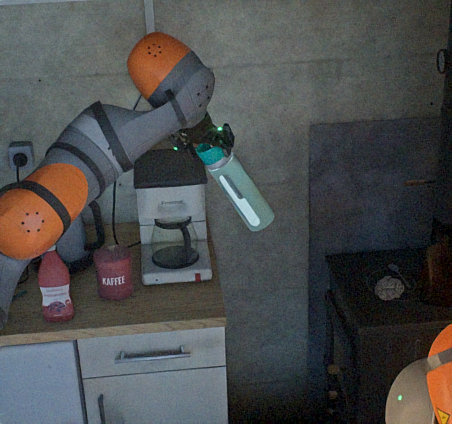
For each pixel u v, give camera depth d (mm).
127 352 2045
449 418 936
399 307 2232
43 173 1384
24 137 2367
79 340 2017
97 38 2267
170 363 2072
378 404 2275
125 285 2068
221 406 2145
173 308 2029
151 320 1981
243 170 1830
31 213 1346
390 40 2352
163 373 2083
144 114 1465
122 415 2126
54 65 2287
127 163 1474
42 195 1355
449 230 2234
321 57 2353
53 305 1964
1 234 1358
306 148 2468
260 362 2784
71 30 2251
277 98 2392
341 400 2418
